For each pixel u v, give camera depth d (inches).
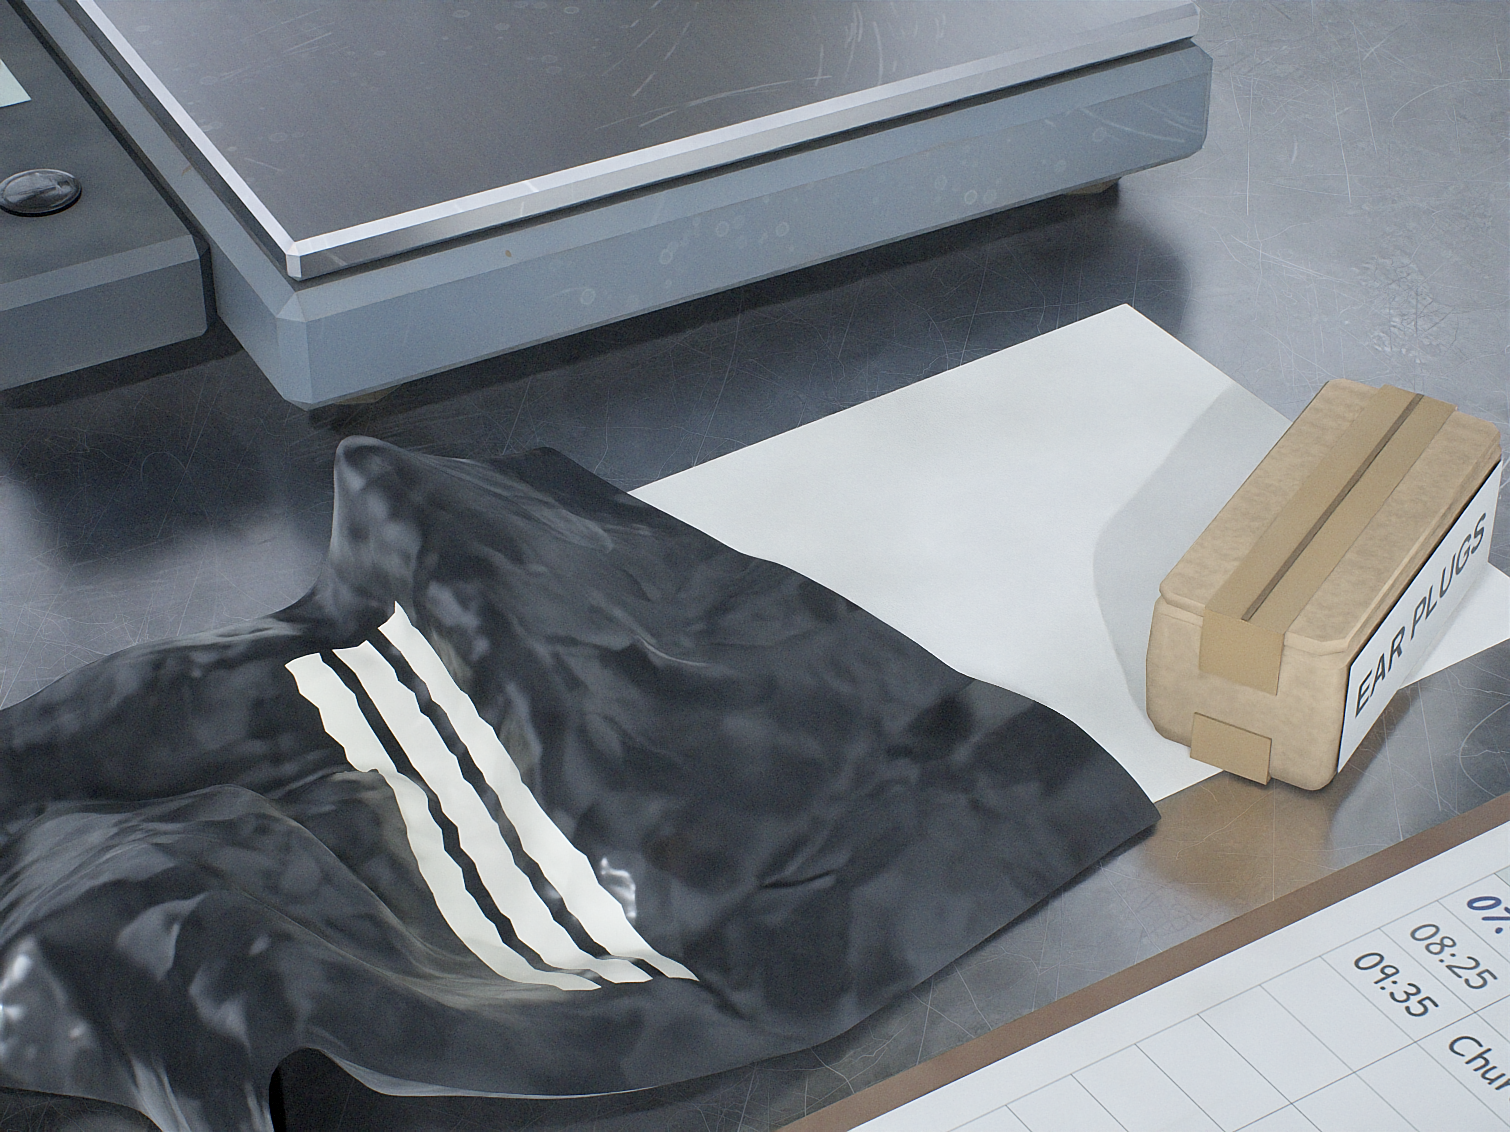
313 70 39.56
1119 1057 30.31
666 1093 30.20
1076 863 32.37
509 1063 28.83
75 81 41.12
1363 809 33.19
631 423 38.38
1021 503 37.12
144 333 38.31
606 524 35.97
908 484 37.40
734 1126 29.88
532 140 38.29
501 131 38.45
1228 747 33.41
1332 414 35.28
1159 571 36.15
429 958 30.77
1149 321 39.96
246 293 37.62
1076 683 34.67
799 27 40.37
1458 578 35.02
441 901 31.85
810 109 38.91
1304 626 32.46
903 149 39.59
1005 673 34.80
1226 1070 30.18
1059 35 40.21
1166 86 40.94
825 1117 29.78
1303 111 43.91
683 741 33.02
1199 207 42.04
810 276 40.80
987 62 39.78
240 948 28.40
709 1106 30.07
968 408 38.55
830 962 31.10
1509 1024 30.62
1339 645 32.32
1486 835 32.63
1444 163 42.88
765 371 39.20
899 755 33.54
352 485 34.64
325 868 30.70
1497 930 31.59
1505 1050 30.37
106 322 38.00
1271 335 39.79
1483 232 41.58
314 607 35.47
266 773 33.37
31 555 36.44
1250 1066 30.22
